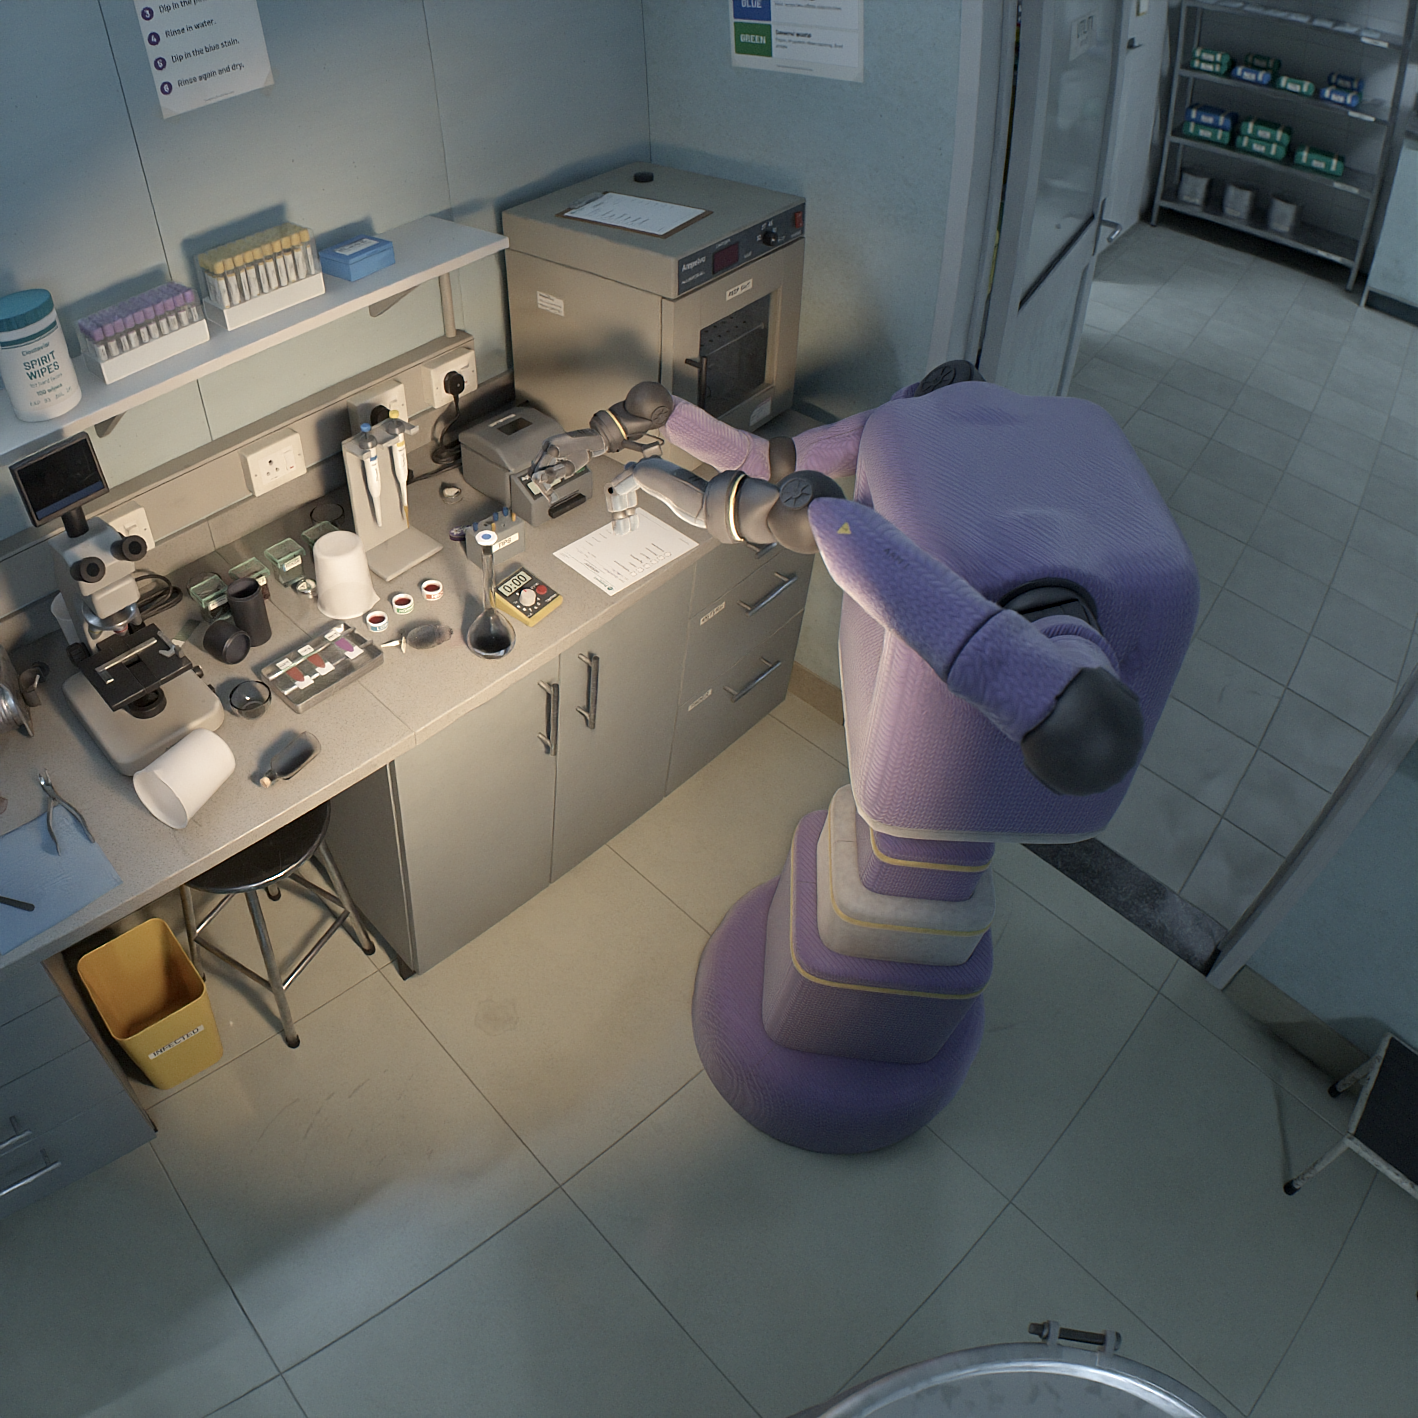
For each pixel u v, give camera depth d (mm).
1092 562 751
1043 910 1581
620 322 1597
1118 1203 1095
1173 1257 978
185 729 1452
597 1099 1626
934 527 873
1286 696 1673
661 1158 1497
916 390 1142
